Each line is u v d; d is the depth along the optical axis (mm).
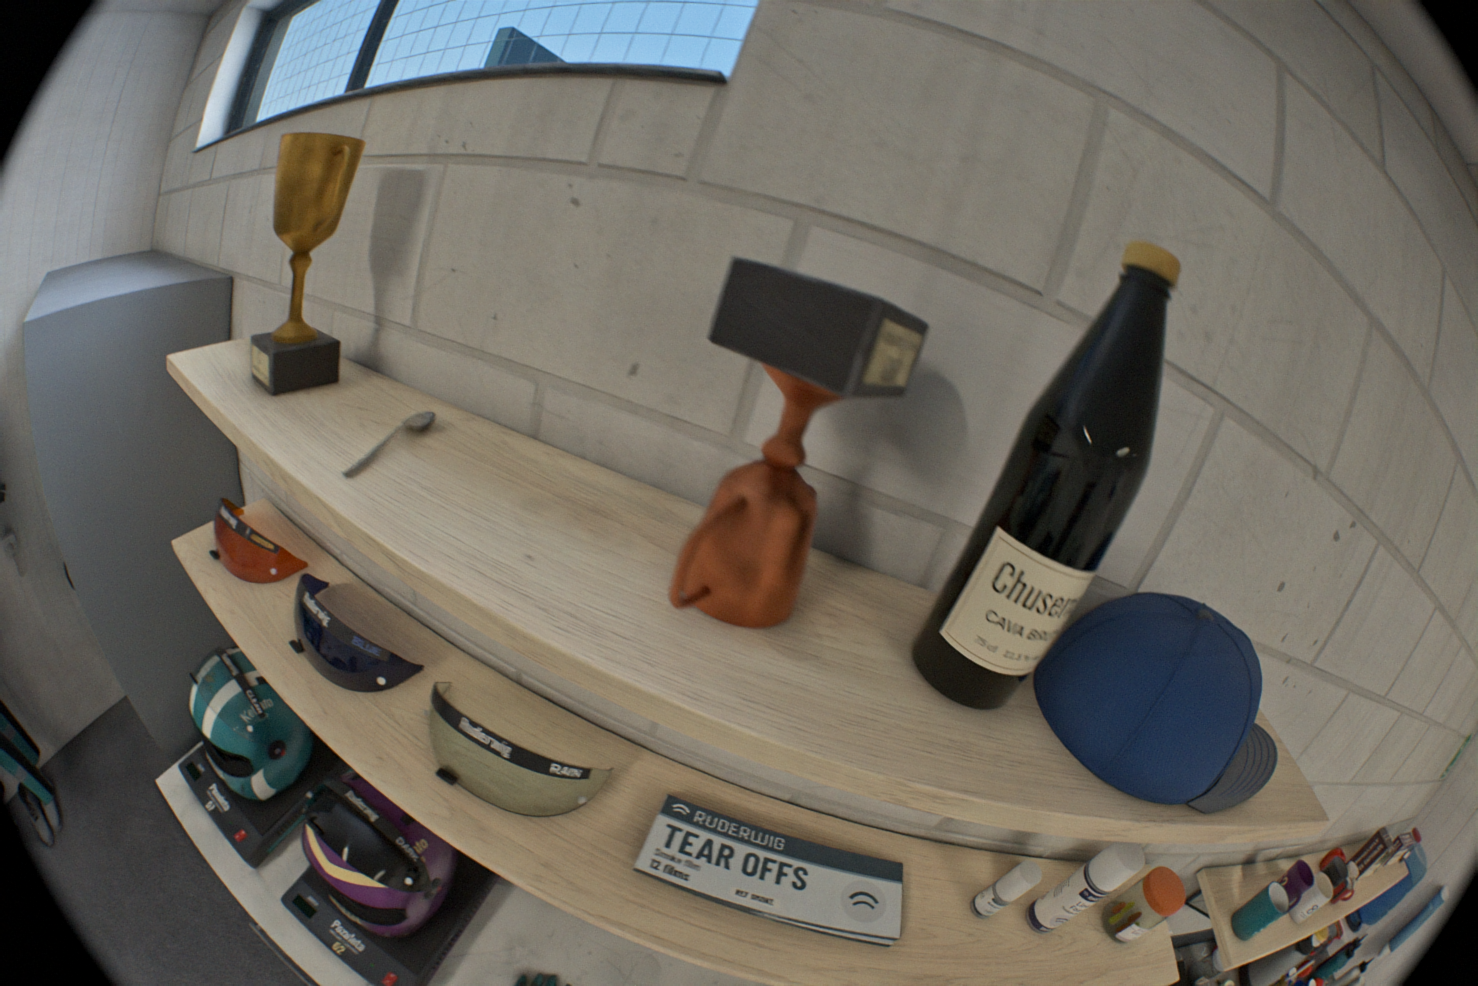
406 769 404
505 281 417
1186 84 220
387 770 391
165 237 605
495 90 354
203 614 608
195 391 294
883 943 369
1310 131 177
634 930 343
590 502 381
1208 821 192
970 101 287
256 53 475
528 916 618
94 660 572
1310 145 184
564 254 397
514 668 590
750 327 246
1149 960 305
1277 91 179
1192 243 273
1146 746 214
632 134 350
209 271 519
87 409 263
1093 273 308
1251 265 258
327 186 304
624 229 379
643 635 265
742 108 327
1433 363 174
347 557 629
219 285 503
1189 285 285
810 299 225
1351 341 233
